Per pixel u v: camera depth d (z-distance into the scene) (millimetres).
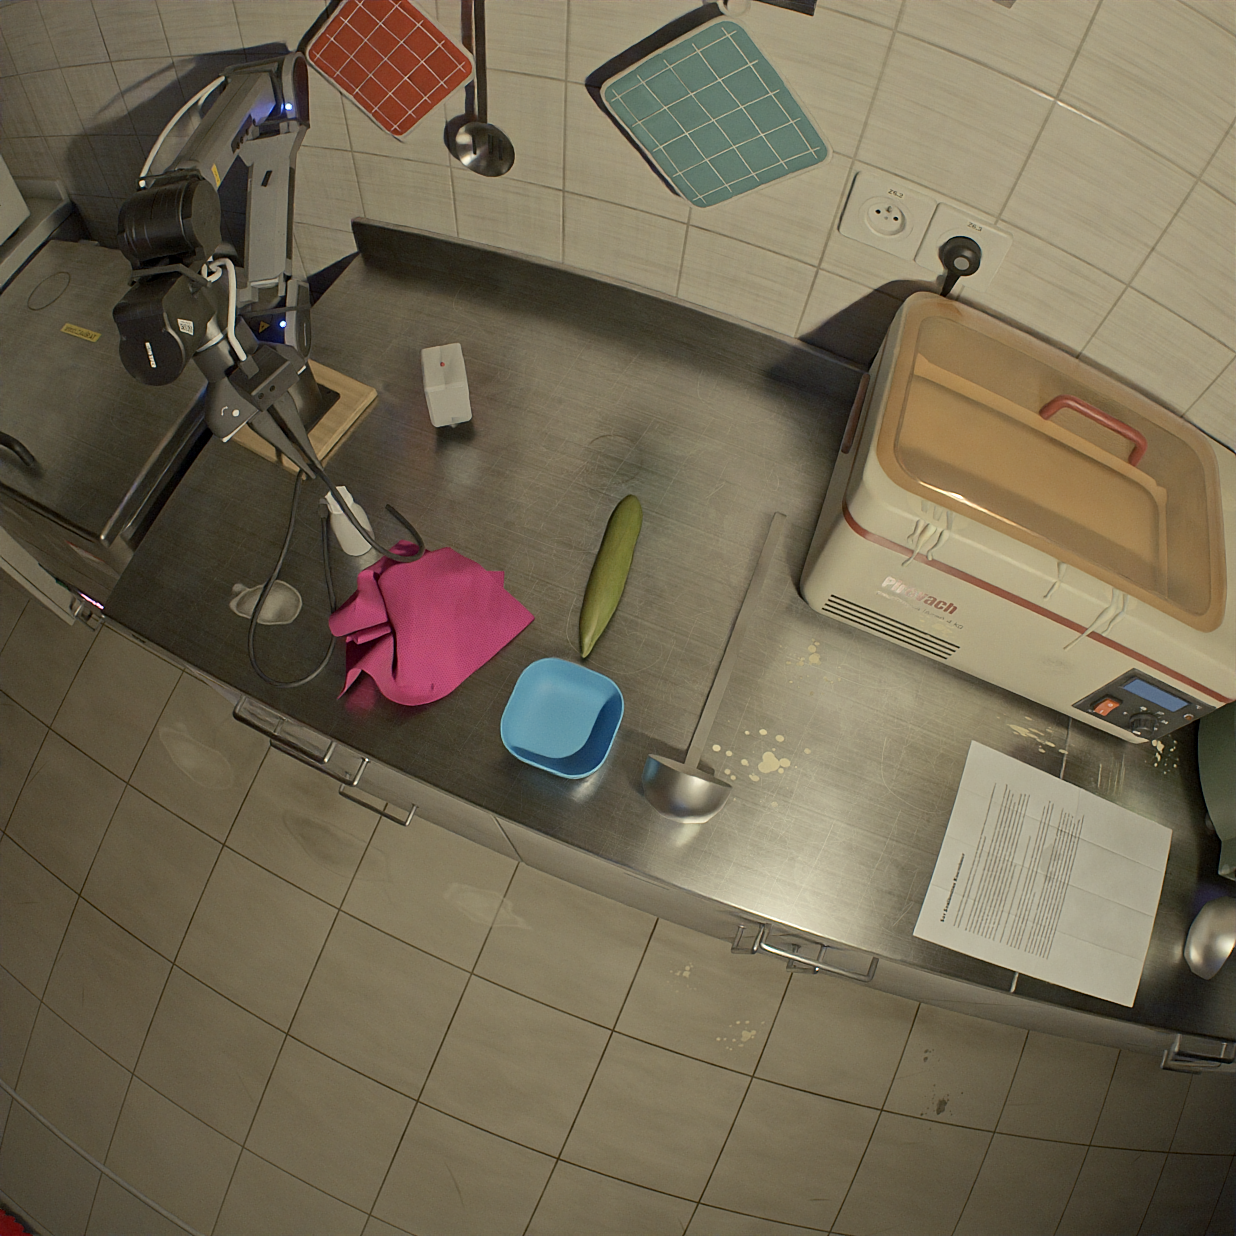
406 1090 1301
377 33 596
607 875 1006
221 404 574
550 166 763
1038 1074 1373
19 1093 1139
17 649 1571
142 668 1591
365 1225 1165
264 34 657
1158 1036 890
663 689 748
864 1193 1263
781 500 843
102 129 844
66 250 952
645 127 627
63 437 802
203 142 490
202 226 469
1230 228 488
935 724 754
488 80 674
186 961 1348
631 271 871
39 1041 1206
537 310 931
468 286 943
